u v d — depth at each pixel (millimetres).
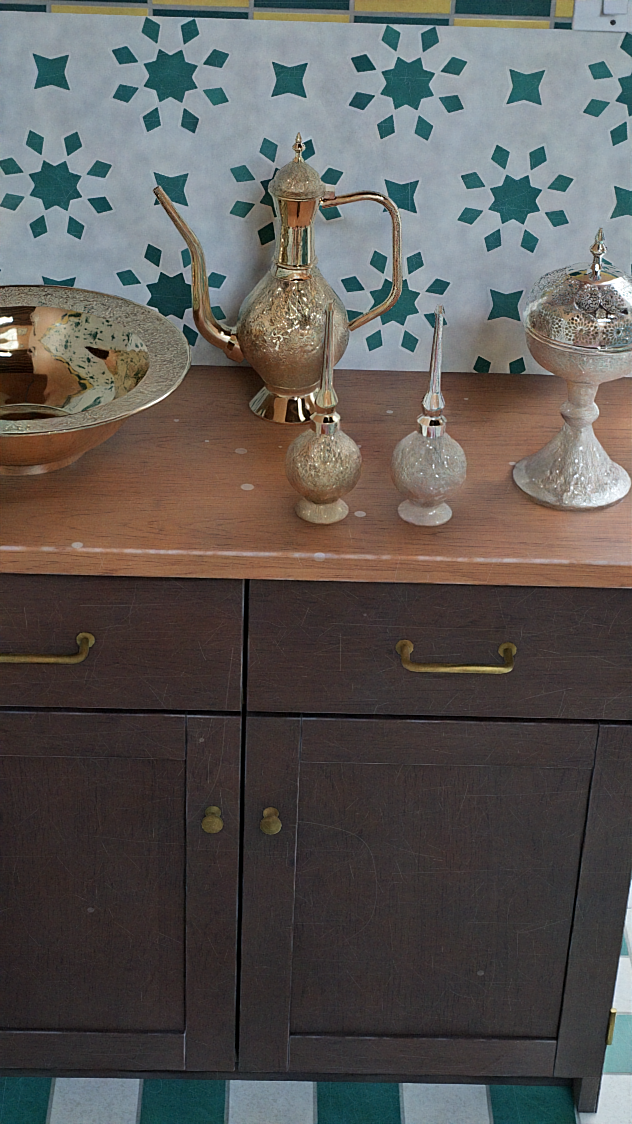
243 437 2056
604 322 1845
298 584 1904
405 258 2138
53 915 2123
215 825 2024
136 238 2122
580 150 2078
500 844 2080
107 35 2010
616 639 1940
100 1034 2203
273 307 2020
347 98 2046
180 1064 2228
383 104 2050
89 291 2109
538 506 1955
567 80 2039
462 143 2072
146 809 2051
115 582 1900
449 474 1878
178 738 1996
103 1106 2283
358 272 2145
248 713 1989
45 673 1953
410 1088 2323
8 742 1996
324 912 2125
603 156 2082
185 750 2005
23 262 2135
